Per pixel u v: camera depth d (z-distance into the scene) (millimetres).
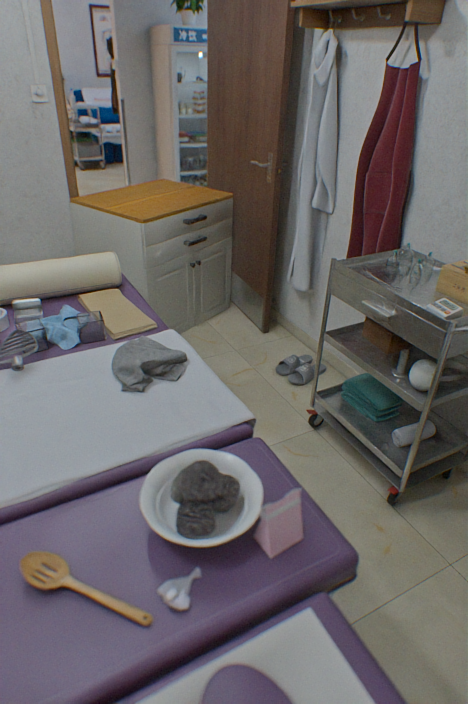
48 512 989
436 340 1493
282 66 2246
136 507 1007
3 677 727
